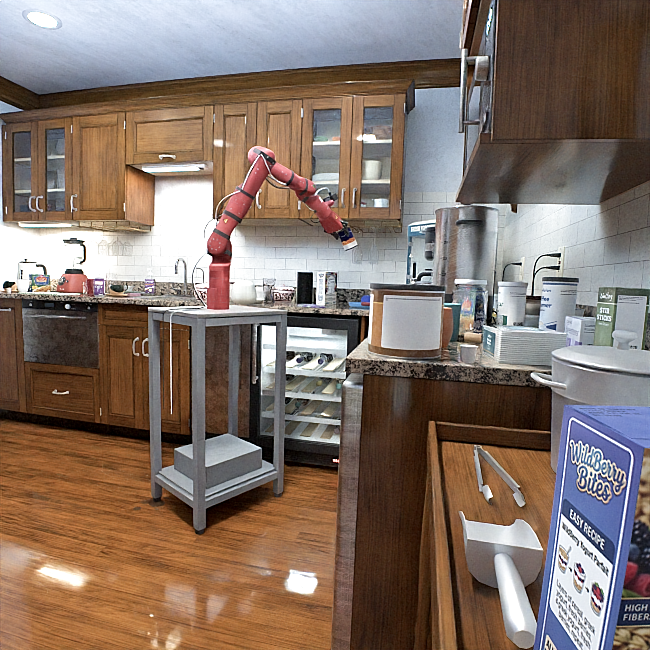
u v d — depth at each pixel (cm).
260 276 296.9
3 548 154.5
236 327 220.7
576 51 66.6
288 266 291.8
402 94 234.0
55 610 126.8
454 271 134.3
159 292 313.9
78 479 212.8
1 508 181.5
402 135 236.2
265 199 256.7
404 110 234.1
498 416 74.8
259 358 234.7
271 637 121.9
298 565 155.2
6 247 306.7
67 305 262.0
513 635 26.7
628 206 100.9
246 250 297.3
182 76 282.9
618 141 67.6
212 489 179.9
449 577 33.0
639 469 16.3
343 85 237.1
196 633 121.9
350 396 82.9
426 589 72.3
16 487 200.6
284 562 156.6
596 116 67.0
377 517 81.5
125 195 278.1
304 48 244.4
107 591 136.7
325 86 239.2
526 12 67.6
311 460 237.1
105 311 259.4
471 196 116.4
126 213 280.3
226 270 187.8
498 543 35.6
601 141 68.2
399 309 79.0
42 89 303.4
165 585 141.3
